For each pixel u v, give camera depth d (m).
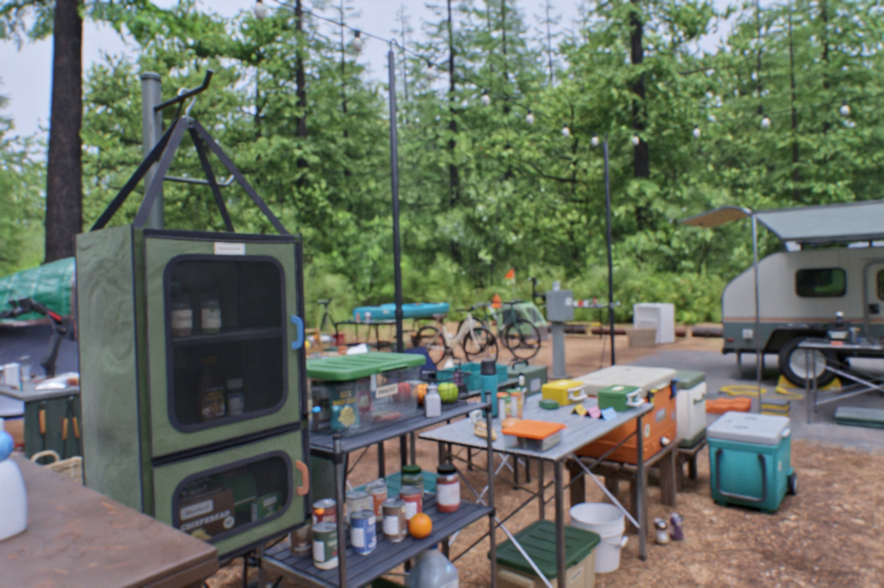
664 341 11.857
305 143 18.563
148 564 0.786
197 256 1.299
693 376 3.708
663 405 3.275
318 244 19.311
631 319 14.602
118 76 19.922
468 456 4.232
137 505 1.214
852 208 5.112
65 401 3.646
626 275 14.551
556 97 16.658
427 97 21.352
